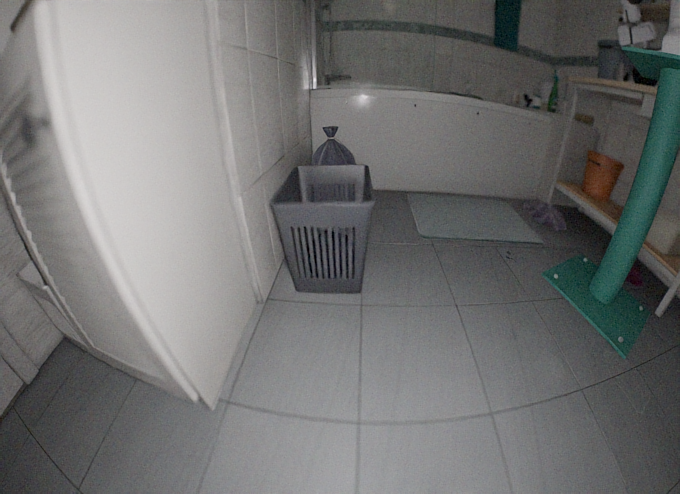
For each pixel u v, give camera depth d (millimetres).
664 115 304
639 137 763
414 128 1296
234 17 428
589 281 715
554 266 816
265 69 647
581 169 1253
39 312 410
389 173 1438
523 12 1306
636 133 781
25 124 102
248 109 571
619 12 612
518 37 1370
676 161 529
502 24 1348
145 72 252
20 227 218
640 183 433
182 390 371
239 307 617
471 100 1169
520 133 1223
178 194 370
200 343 431
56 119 132
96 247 211
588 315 582
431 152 1353
